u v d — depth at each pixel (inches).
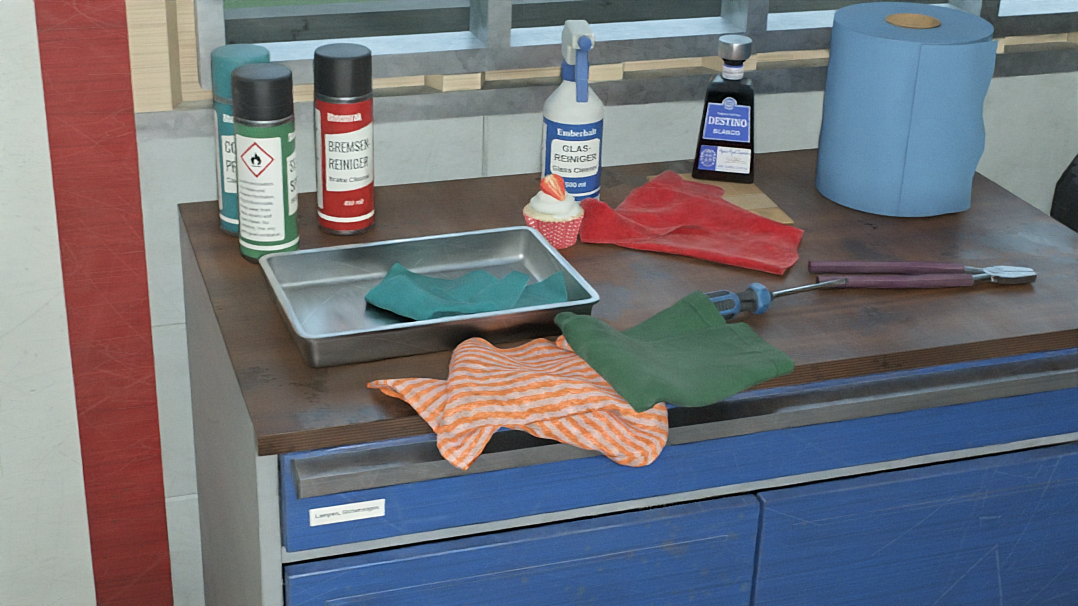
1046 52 87.88
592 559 62.29
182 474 81.90
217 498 71.62
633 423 57.71
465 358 58.31
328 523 57.88
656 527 62.68
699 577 64.46
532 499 60.33
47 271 74.67
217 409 67.39
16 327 75.33
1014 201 78.43
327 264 66.66
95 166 73.71
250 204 67.56
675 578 64.08
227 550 69.78
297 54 75.97
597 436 57.84
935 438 65.47
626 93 80.81
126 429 79.75
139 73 72.82
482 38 78.61
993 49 73.54
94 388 78.28
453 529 60.62
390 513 58.56
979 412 65.64
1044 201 92.22
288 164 67.30
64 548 80.99
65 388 77.40
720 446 62.11
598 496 61.25
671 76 81.29
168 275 77.16
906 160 74.65
